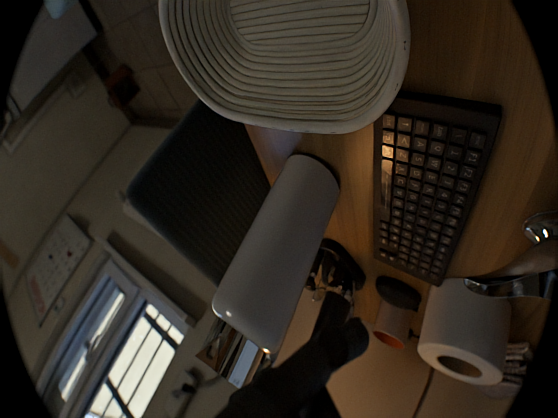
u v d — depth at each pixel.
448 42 0.210
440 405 0.639
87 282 1.554
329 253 0.568
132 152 2.248
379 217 0.415
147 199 0.516
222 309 0.318
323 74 0.267
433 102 0.243
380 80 0.205
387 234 0.425
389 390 0.709
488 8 0.173
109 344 1.264
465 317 0.378
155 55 1.749
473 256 0.366
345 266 0.569
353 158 0.372
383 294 0.545
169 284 1.239
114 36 1.848
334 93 0.255
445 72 0.228
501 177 0.261
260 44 0.314
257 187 0.696
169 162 0.540
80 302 1.527
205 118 0.584
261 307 0.313
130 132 2.541
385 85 0.197
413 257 0.424
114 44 1.926
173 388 0.910
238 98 0.319
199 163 0.584
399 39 0.158
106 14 1.703
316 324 0.560
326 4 0.239
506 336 0.360
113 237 1.639
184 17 0.277
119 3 1.551
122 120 2.543
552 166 0.212
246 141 0.662
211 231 0.617
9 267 1.813
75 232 1.865
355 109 0.234
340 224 0.511
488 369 0.349
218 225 0.628
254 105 0.306
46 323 1.434
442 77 0.233
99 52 2.146
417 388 0.684
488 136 0.227
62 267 1.676
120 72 2.007
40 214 2.026
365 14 0.227
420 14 0.208
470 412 0.597
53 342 1.393
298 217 0.365
